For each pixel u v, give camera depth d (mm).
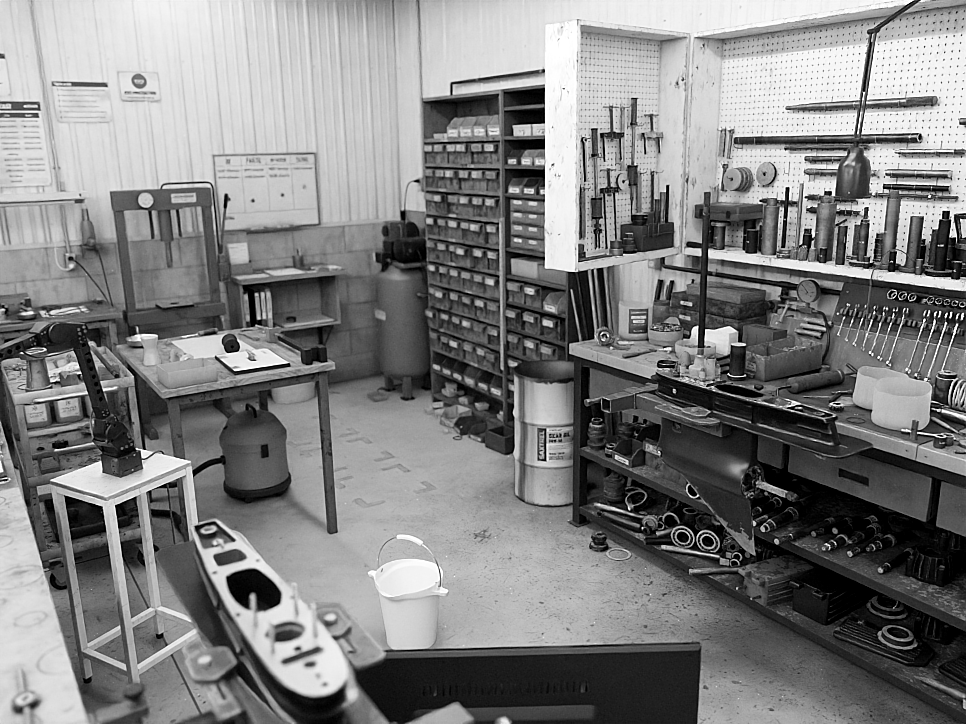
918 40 2986
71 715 1374
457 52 5555
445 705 2052
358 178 6314
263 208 5942
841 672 2890
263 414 4349
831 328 3342
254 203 5900
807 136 3373
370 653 1453
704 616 3246
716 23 3757
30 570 1852
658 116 3777
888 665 2762
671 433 2890
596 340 3782
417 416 5701
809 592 3018
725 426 2635
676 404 2799
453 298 5472
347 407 5926
